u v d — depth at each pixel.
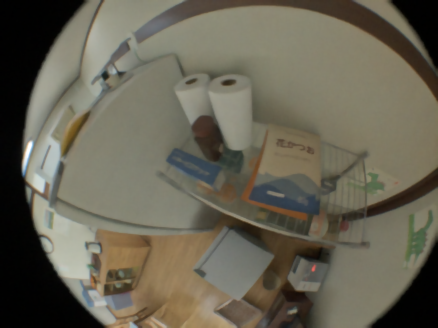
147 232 0.444
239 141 0.396
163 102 0.397
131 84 0.251
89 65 0.494
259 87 0.393
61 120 0.133
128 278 0.801
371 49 0.113
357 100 0.251
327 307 0.375
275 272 1.171
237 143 0.405
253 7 0.172
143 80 0.284
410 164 0.209
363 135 0.323
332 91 0.282
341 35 0.141
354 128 0.329
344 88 0.251
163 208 0.542
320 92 0.307
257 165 0.372
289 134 0.358
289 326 0.378
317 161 0.301
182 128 0.546
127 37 0.278
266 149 0.344
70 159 0.120
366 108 0.248
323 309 0.390
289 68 0.294
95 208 0.200
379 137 0.278
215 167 0.328
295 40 0.217
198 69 0.409
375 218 0.573
